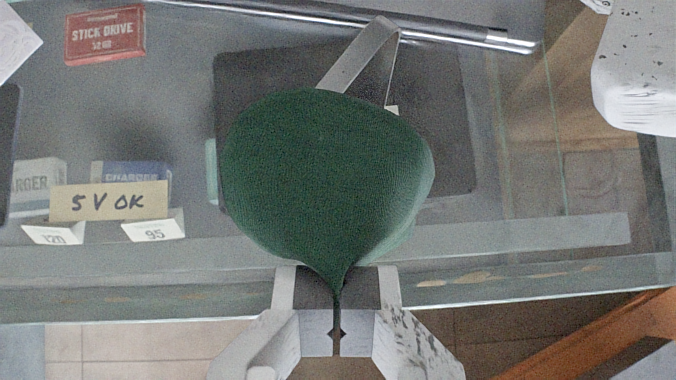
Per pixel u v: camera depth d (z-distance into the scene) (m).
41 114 0.701
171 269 0.314
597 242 0.320
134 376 1.193
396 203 0.142
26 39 0.328
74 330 1.210
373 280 0.128
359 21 0.324
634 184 1.290
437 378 0.103
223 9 0.327
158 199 0.312
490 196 0.687
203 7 0.327
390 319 0.117
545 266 0.317
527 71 0.622
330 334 0.127
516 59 0.657
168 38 0.723
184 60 0.717
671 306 1.086
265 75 0.505
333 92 0.146
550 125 0.980
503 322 1.226
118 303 0.310
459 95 0.503
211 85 0.711
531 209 1.276
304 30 0.727
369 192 0.136
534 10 0.319
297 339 0.124
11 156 0.489
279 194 0.134
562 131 1.028
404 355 0.113
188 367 1.199
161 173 0.652
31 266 0.313
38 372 1.159
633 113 0.194
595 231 0.321
